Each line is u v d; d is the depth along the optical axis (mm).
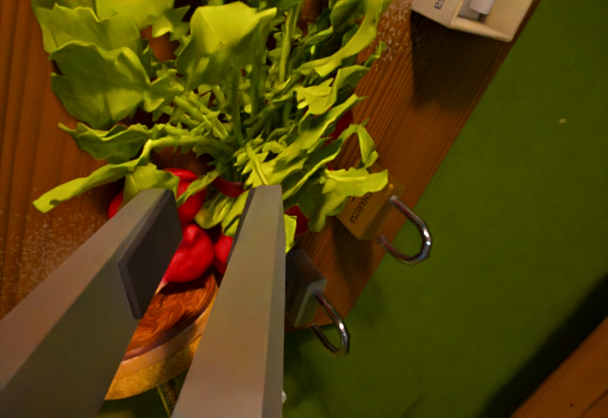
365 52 262
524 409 257
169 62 187
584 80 306
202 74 131
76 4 160
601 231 299
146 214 107
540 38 327
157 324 209
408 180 369
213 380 60
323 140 205
